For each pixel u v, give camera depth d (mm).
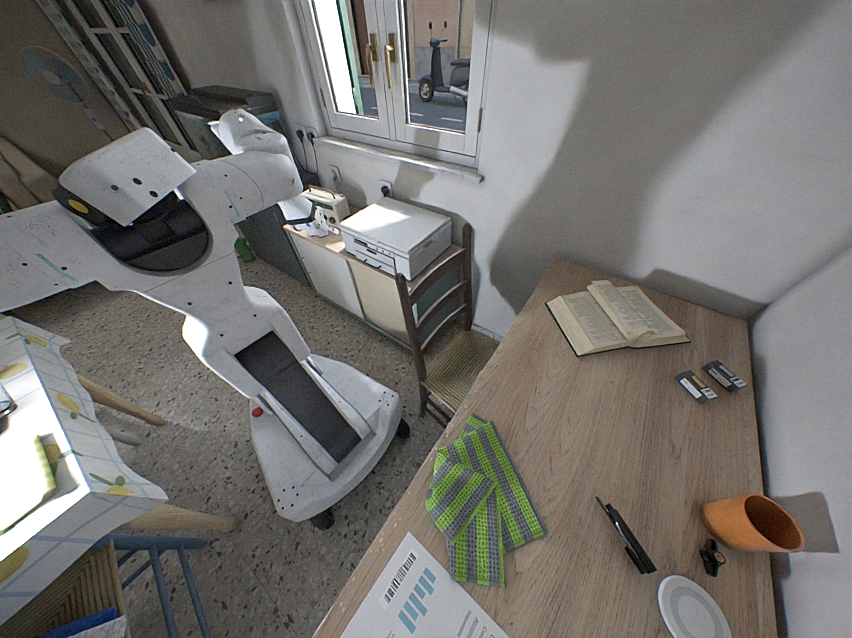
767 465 590
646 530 518
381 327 1712
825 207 648
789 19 532
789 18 531
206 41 1549
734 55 592
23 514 545
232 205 450
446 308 1604
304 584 1008
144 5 1672
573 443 625
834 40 519
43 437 652
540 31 742
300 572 1030
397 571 487
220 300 528
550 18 716
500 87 875
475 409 684
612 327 797
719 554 472
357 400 1092
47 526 539
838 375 545
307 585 1006
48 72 2579
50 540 551
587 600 458
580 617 446
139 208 333
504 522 529
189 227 438
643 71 680
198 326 561
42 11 2632
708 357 771
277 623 944
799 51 546
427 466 600
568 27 707
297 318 1908
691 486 564
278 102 1519
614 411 673
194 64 1753
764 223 723
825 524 452
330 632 441
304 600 980
